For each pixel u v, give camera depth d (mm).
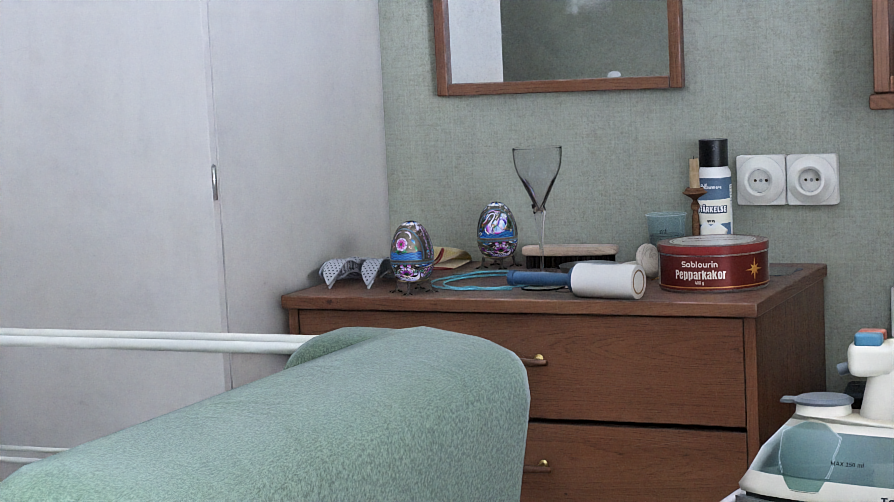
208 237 2856
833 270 3055
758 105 3074
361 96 3289
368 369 1372
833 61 3012
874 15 2846
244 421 1205
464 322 2862
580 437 2803
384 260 3042
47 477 1070
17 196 3002
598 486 2800
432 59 3316
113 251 2935
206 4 2825
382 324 2923
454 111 3311
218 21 2853
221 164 2862
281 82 3030
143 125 2881
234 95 2896
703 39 3099
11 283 3029
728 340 2684
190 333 1798
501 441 1463
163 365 2921
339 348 1618
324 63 3164
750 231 3106
